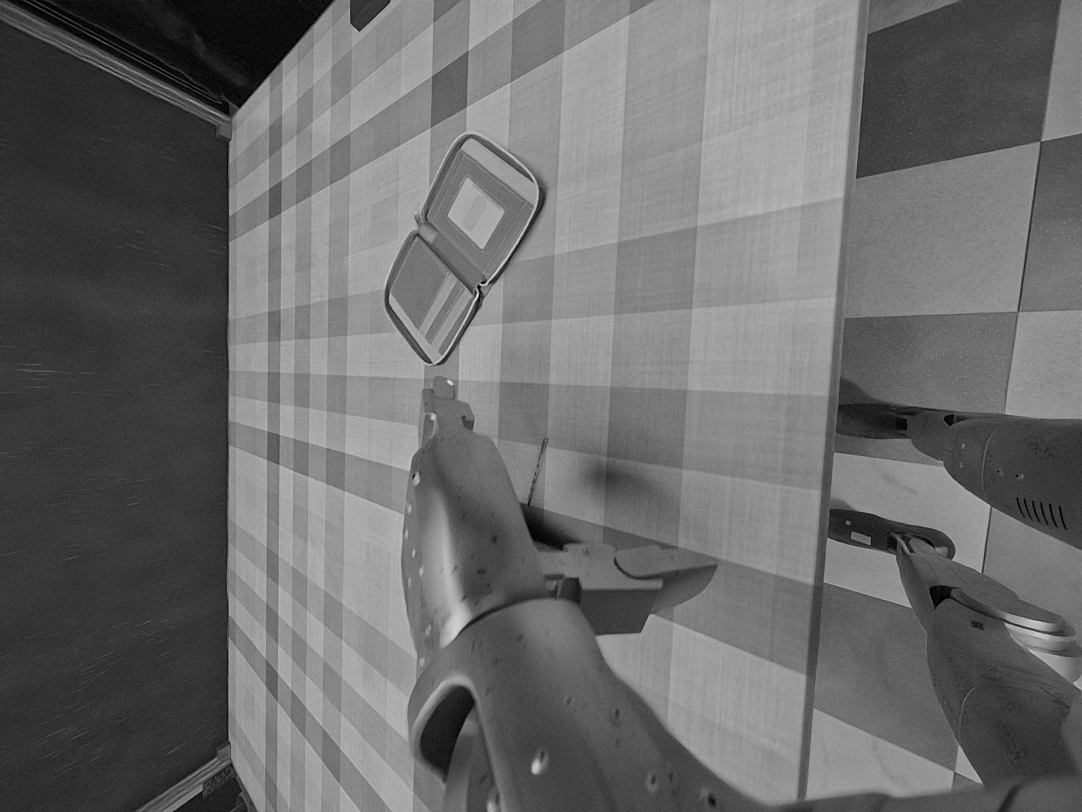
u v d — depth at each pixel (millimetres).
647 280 217
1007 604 412
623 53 224
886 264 721
